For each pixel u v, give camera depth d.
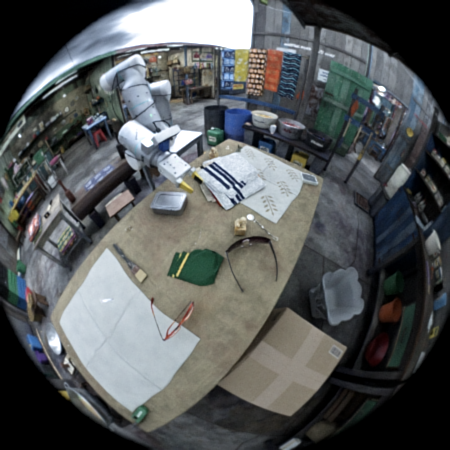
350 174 1.857
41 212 1.477
